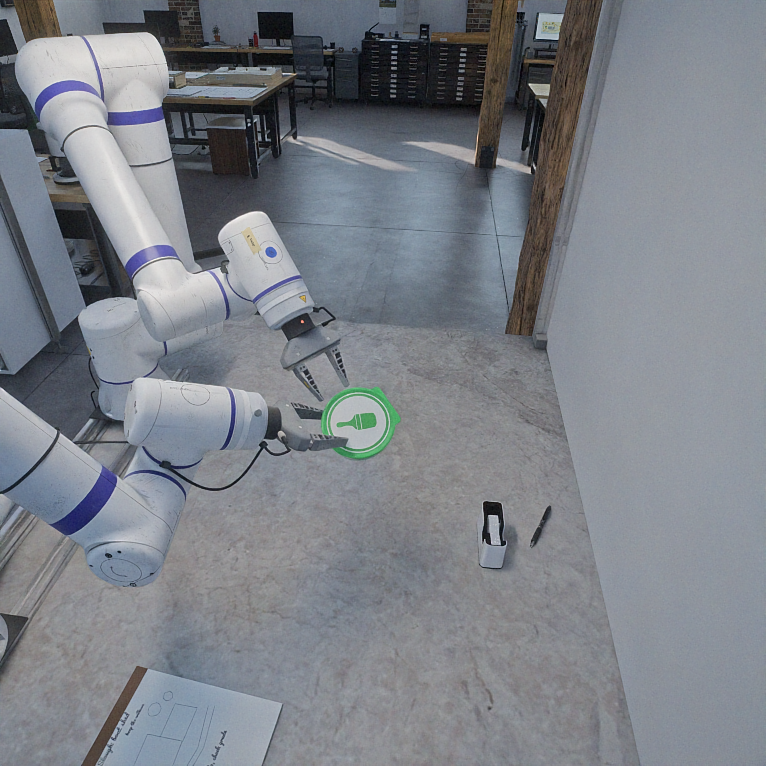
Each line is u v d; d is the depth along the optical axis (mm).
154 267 977
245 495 1311
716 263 774
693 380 815
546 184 2117
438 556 1185
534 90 5994
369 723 914
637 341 1049
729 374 718
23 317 2772
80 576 1124
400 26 9011
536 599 1106
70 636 1020
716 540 714
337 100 9282
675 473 848
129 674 968
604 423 1201
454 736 900
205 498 1300
